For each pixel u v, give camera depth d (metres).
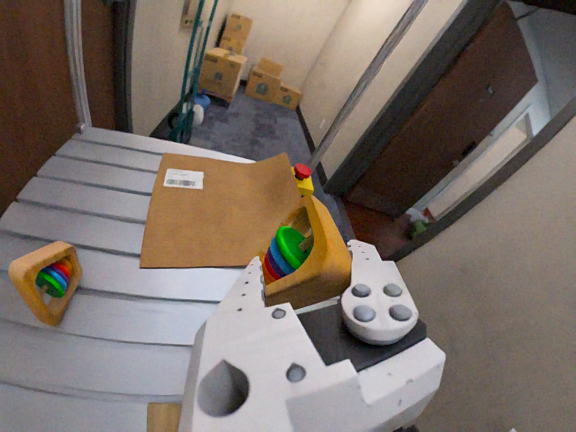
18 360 0.077
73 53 0.170
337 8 2.109
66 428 0.074
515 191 0.558
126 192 0.278
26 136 0.267
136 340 0.170
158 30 0.706
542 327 0.391
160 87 1.063
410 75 1.078
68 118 0.418
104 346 0.146
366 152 1.580
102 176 0.257
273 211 0.389
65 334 0.131
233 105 2.238
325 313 0.059
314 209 0.132
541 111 1.349
